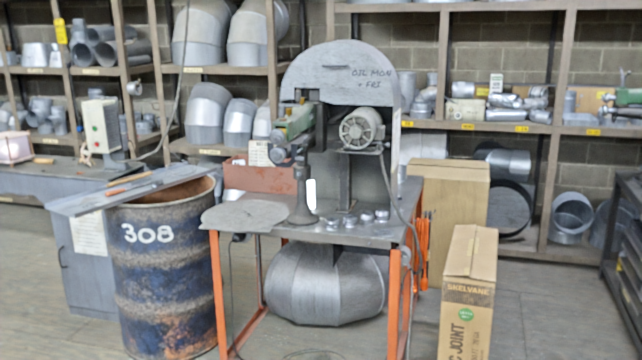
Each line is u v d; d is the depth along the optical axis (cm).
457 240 264.8
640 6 309.6
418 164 345.6
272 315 315.9
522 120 355.1
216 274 256.2
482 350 236.1
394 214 251.1
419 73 434.7
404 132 397.7
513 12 401.4
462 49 419.6
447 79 423.8
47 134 478.0
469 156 443.1
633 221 293.5
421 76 434.9
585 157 417.3
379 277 290.5
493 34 409.9
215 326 284.9
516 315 312.4
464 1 352.3
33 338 296.6
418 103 381.3
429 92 386.7
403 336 293.1
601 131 335.5
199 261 266.2
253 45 394.0
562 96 335.5
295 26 452.6
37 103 472.3
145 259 253.6
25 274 370.2
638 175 311.1
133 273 258.3
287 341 290.7
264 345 287.5
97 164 316.7
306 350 282.5
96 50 434.5
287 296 285.6
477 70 421.4
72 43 475.5
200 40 403.4
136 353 274.9
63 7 512.7
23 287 352.5
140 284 259.2
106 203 247.7
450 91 431.9
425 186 324.9
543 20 397.2
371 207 261.0
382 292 291.3
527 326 301.4
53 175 296.9
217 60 414.9
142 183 276.4
